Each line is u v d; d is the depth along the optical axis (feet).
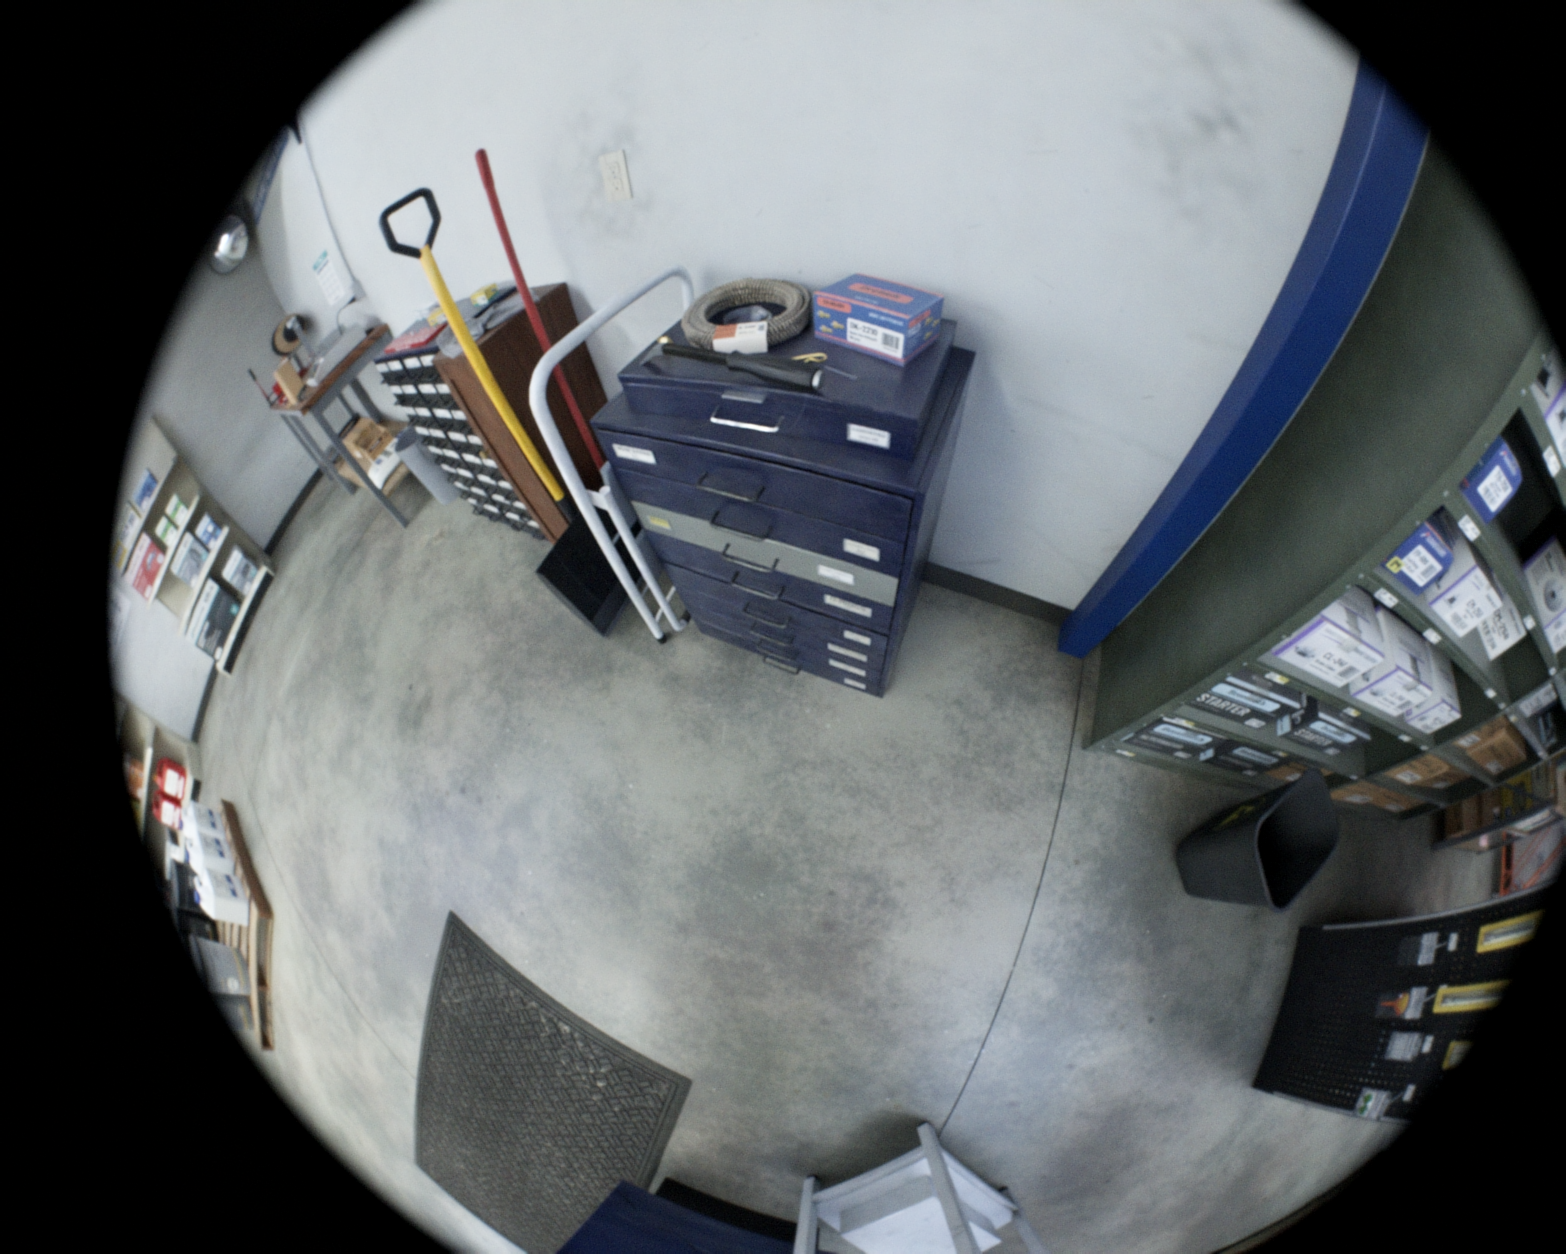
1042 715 3.951
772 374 1.683
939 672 4.145
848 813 3.534
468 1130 1.252
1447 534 0.916
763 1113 2.169
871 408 1.703
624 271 2.472
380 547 4.829
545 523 4.102
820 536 2.273
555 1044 2.221
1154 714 2.816
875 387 1.767
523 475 3.367
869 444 1.869
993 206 1.614
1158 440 2.357
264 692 3.295
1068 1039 2.484
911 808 3.560
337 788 2.974
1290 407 1.483
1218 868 2.578
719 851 3.335
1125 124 0.968
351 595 4.372
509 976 2.480
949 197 1.645
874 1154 1.965
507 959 2.579
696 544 2.791
